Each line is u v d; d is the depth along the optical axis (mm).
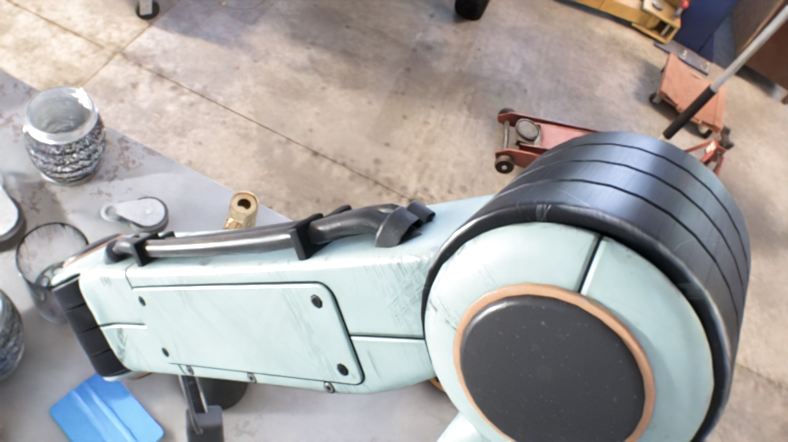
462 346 125
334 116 2115
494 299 118
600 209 110
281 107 2069
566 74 2657
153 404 636
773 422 1914
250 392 677
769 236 2464
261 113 2029
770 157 2815
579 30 2905
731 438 1831
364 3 2529
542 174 132
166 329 218
